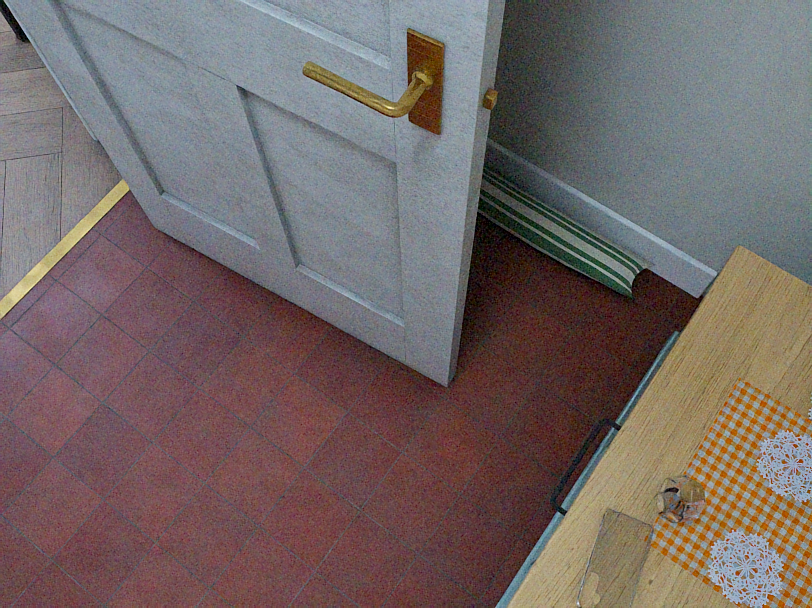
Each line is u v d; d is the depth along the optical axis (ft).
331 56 2.959
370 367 5.852
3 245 6.294
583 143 5.485
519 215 6.031
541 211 6.026
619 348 5.882
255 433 5.671
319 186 4.104
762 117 4.333
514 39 5.086
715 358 4.189
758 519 3.862
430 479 5.526
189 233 5.923
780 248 5.076
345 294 5.224
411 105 2.683
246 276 6.087
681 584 3.754
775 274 4.373
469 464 5.563
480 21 2.381
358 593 5.242
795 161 4.433
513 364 5.846
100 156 6.607
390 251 4.327
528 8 4.790
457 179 3.222
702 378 4.147
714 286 4.351
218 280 6.146
